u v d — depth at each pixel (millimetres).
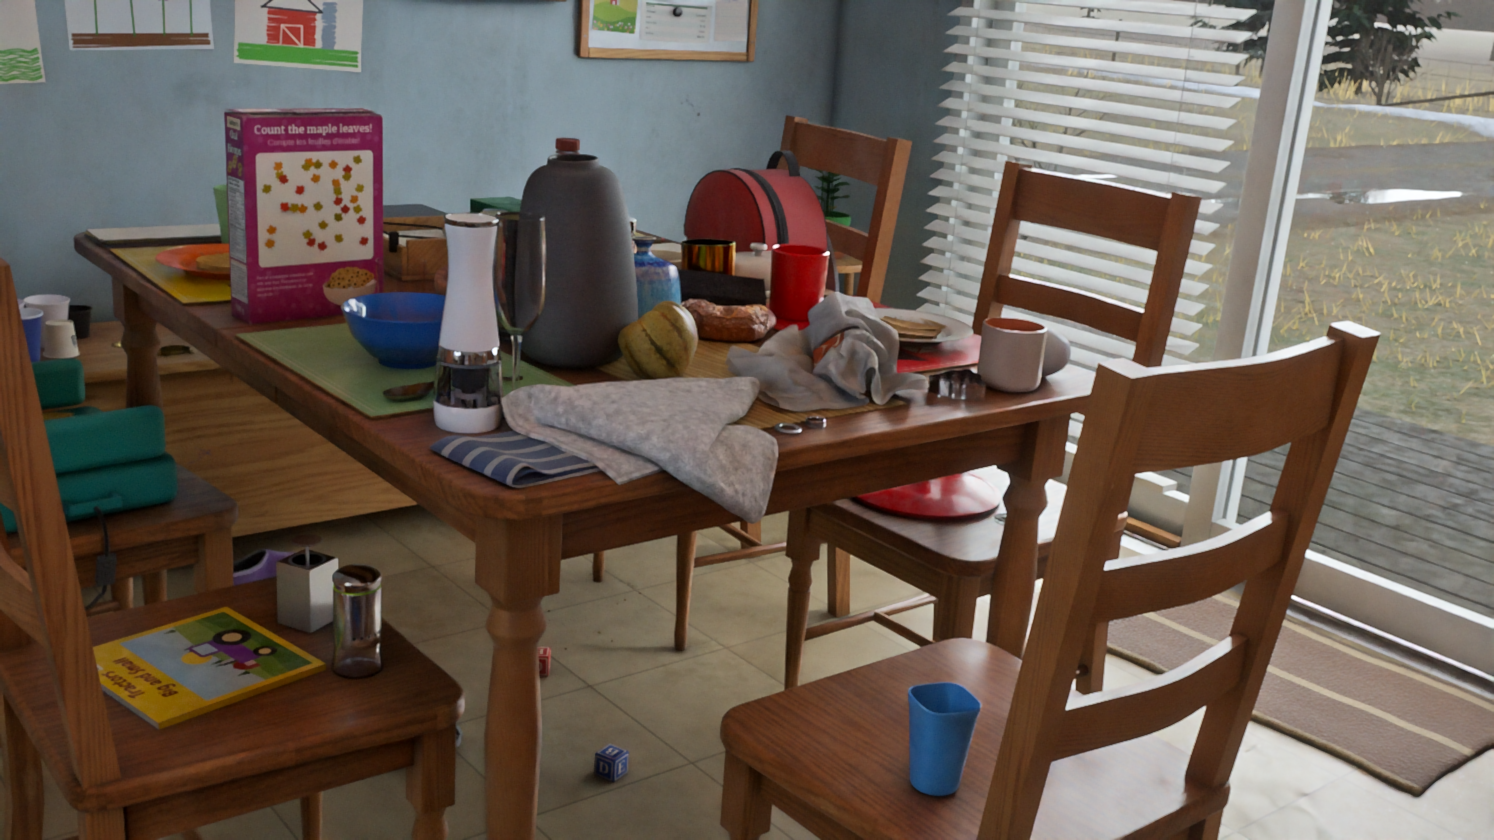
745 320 1945
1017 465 1920
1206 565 1300
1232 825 2296
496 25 3375
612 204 1713
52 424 1910
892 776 1497
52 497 1277
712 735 2451
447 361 1493
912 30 3788
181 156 3021
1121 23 3227
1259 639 1450
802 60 3960
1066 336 3437
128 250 2227
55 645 1316
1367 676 2833
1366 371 1355
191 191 3053
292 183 1861
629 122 3674
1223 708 1494
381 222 1958
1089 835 1416
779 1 3856
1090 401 1155
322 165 1881
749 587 3050
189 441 2823
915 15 3773
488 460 1395
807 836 2184
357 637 1601
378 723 1529
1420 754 2540
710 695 2585
